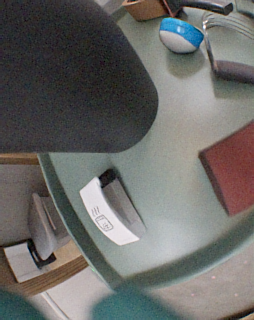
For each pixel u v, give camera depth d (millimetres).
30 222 462
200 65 104
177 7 80
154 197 138
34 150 71
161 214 133
